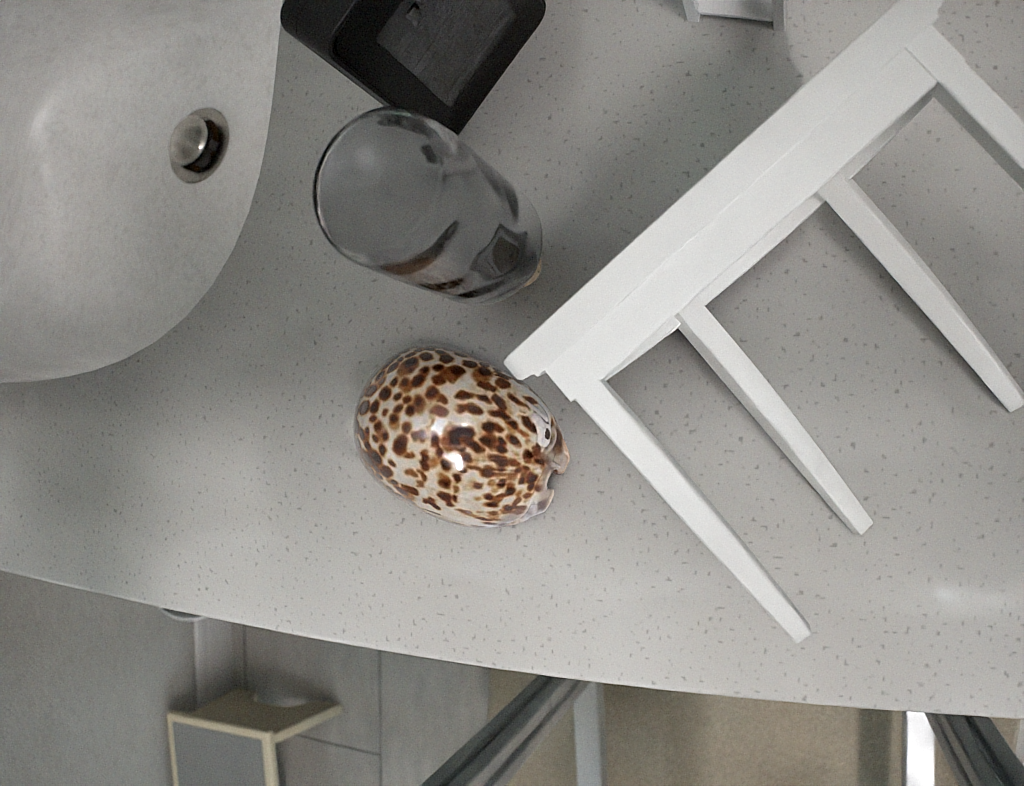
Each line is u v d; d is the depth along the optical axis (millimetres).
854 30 223
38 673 995
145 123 559
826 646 223
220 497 307
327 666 1313
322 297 291
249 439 302
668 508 243
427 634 272
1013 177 155
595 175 254
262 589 299
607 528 249
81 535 339
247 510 302
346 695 1298
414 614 274
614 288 183
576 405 254
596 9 255
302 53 300
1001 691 204
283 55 303
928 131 215
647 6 248
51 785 1002
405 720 1256
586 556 252
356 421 246
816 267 228
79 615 1070
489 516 245
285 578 295
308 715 1239
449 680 1228
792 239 230
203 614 311
